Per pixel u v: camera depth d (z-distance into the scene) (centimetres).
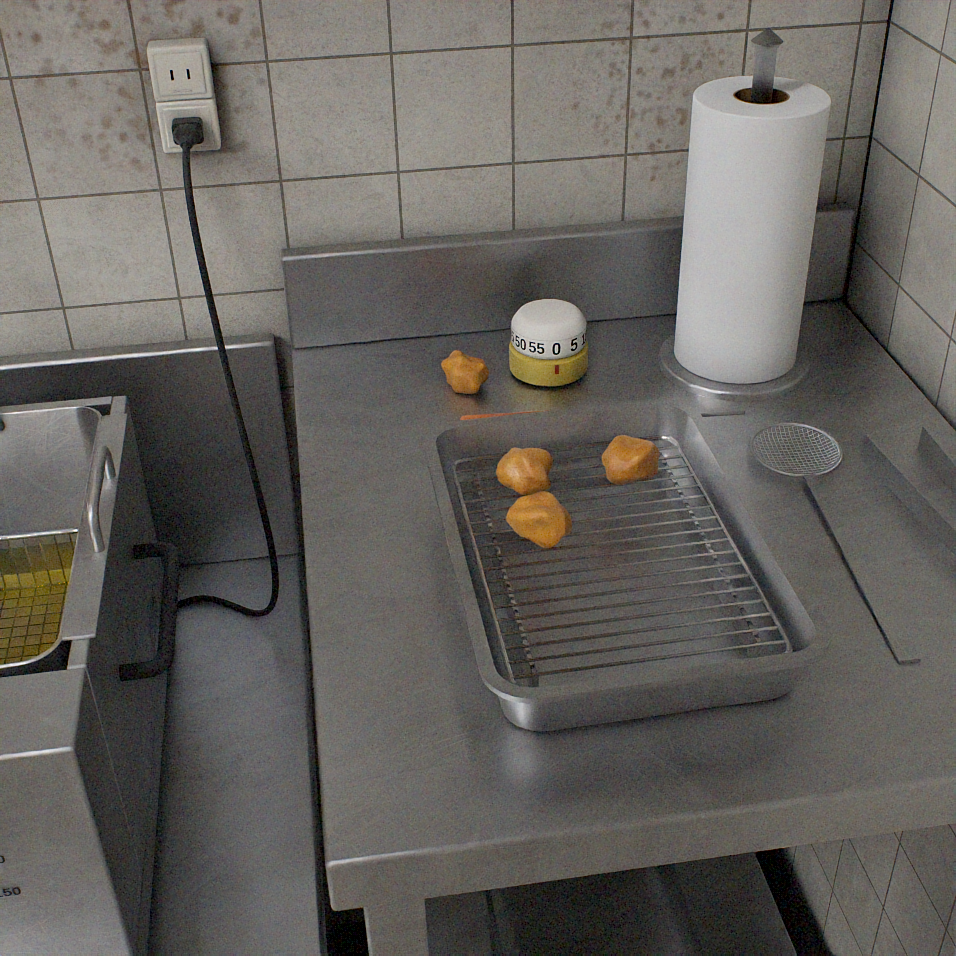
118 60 99.7
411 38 102.2
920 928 120.4
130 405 114.4
